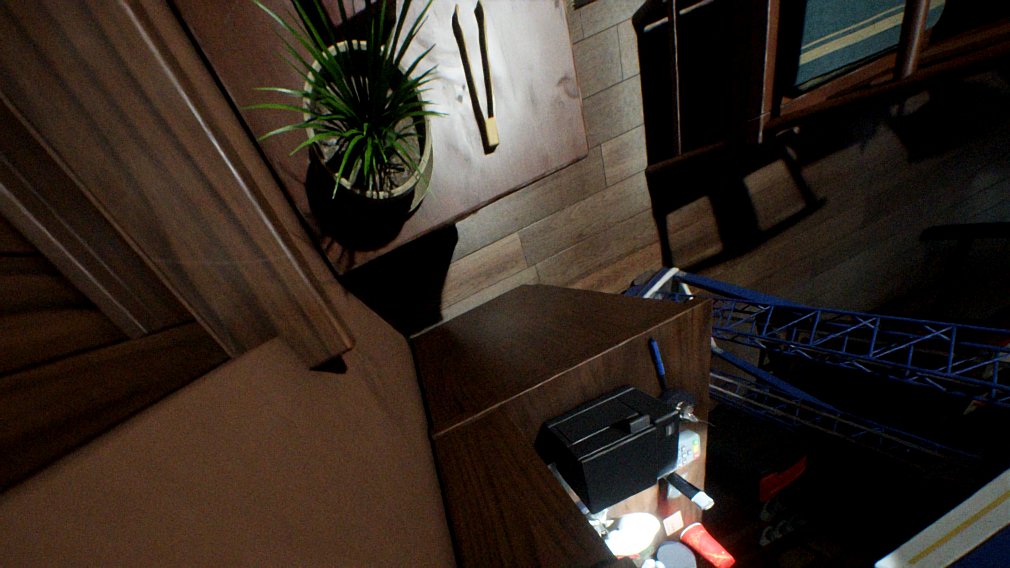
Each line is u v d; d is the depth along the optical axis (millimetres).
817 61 671
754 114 751
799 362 1564
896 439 795
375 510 189
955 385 984
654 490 721
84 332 119
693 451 637
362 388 289
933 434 1095
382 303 912
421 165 295
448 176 377
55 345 107
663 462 489
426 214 391
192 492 84
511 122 366
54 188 122
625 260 1270
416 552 220
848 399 2147
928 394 1111
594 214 1157
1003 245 1794
